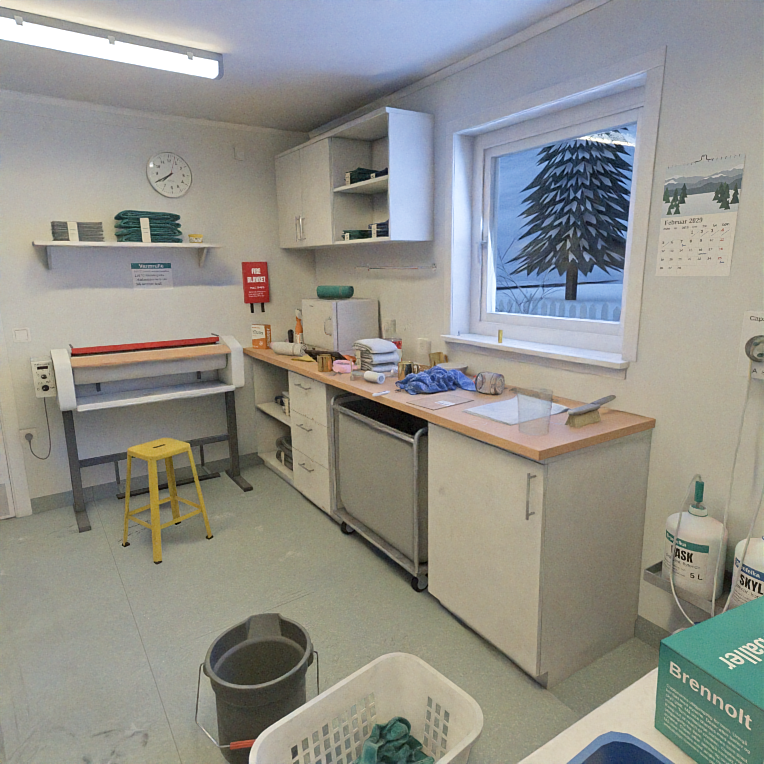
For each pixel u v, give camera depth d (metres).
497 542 1.988
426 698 1.695
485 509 2.019
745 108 1.691
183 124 3.536
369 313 3.439
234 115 3.498
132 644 2.242
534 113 2.394
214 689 1.662
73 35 2.198
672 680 0.448
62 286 3.325
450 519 2.205
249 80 2.849
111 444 3.616
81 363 3.090
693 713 0.435
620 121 2.159
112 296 3.475
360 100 3.210
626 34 1.966
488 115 2.527
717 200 1.777
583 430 1.911
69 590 2.625
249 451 4.145
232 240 3.817
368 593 2.537
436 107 2.828
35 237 3.217
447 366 2.895
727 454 1.851
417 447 2.321
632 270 2.033
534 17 2.187
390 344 3.001
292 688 1.664
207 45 2.405
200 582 2.656
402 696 1.747
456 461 2.125
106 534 3.155
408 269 3.200
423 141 2.835
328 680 2.022
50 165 3.201
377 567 2.750
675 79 1.846
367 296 3.616
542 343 2.585
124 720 1.878
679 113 1.847
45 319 3.307
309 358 3.403
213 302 3.816
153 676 2.067
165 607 2.472
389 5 2.057
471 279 2.940
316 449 3.205
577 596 1.971
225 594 2.555
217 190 3.711
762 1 1.631
